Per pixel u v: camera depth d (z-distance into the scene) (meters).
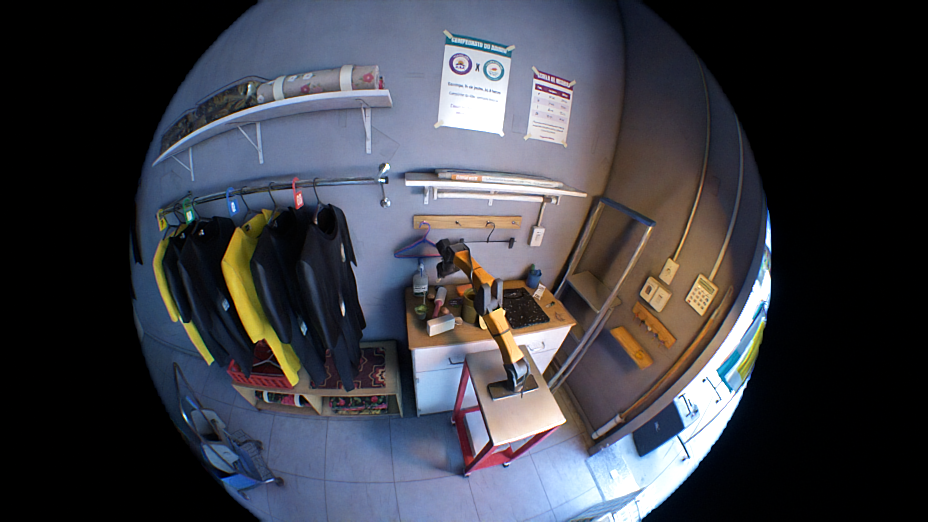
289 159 0.798
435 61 0.723
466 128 0.899
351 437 1.160
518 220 1.181
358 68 0.507
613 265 1.182
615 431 0.993
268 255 0.571
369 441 1.161
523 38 0.700
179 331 1.051
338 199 0.946
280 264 0.640
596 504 0.695
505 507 0.823
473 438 1.008
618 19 0.578
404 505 0.821
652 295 0.884
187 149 0.554
